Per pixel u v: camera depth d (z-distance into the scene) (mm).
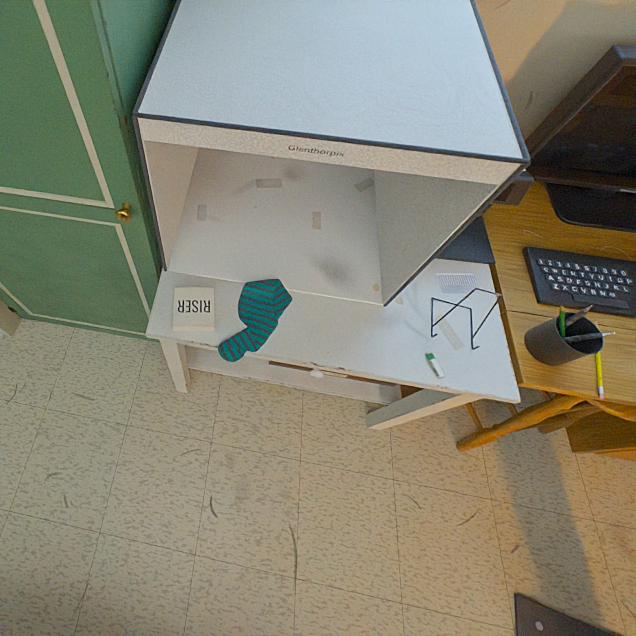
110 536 1288
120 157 670
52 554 1265
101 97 567
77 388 1533
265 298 924
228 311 917
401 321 902
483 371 842
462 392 827
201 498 1342
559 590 1212
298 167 1142
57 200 826
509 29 893
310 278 954
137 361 1587
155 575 1236
